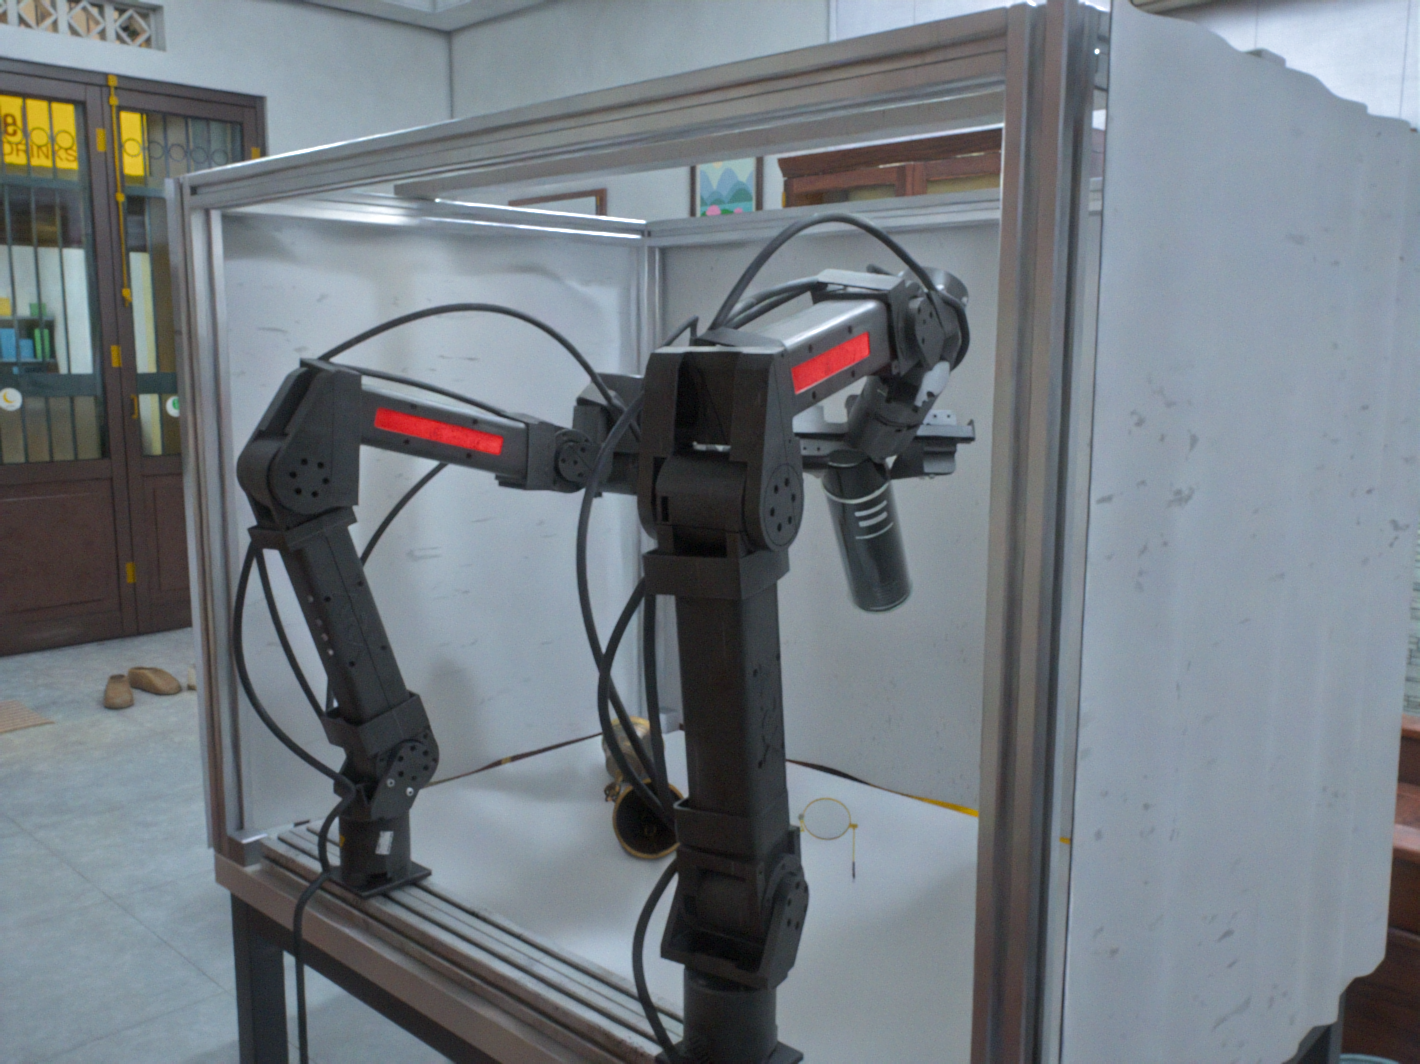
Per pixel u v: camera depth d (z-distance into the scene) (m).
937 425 1.072
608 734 0.797
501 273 1.427
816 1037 0.901
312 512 0.982
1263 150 0.677
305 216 1.200
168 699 4.595
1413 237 0.908
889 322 0.891
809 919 1.086
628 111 0.738
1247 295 0.683
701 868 0.801
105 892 2.973
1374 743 0.965
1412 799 2.513
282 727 1.283
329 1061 2.272
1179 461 0.621
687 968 0.800
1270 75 0.673
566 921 1.082
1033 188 0.566
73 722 4.313
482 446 1.091
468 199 6.382
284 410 1.042
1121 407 0.598
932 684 1.360
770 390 0.706
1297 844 0.850
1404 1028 2.007
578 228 1.457
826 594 1.454
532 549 1.501
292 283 1.241
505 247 1.427
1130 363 0.598
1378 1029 2.035
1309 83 0.701
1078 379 0.582
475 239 1.398
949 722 1.354
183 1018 2.417
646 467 0.746
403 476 1.360
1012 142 0.564
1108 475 0.598
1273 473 0.725
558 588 1.537
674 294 1.566
